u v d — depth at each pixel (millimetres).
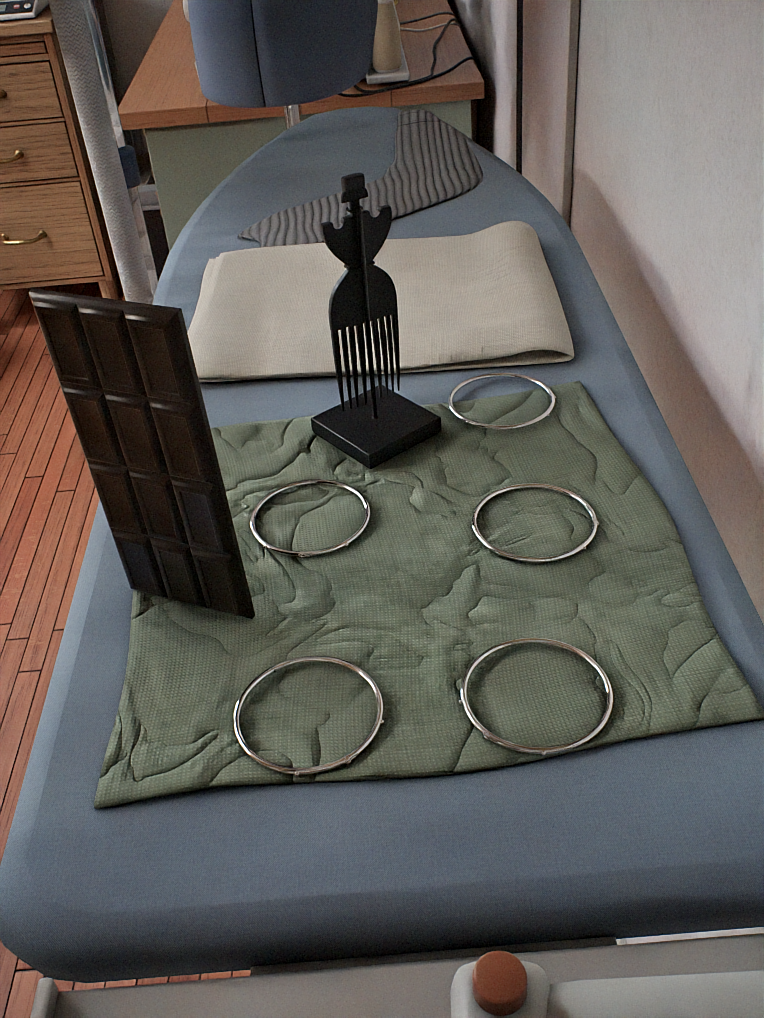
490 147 1786
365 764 425
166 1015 367
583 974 368
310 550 539
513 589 503
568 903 376
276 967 386
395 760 425
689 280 752
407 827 403
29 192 2490
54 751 446
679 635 470
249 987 373
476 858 390
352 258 554
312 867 392
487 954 225
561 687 452
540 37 1244
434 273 777
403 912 377
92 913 383
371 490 576
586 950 375
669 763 418
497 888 380
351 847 398
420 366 675
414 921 376
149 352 407
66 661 491
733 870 379
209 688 467
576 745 422
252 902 382
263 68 1204
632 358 679
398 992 367
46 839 411
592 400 632
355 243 550
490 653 467
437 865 389
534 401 636
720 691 442
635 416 620
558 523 542
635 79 848
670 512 545
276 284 782
